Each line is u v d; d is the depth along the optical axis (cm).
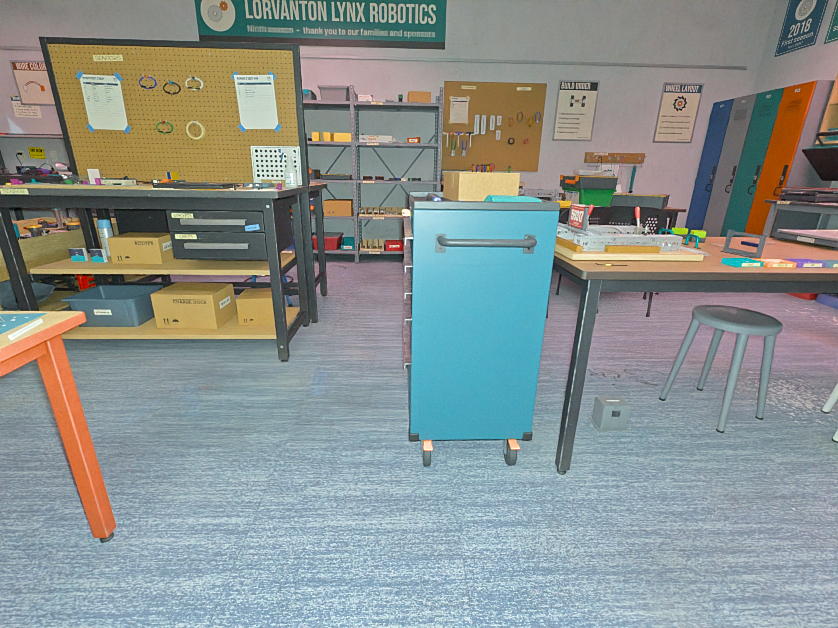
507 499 129.5
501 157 470.3
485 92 447.6
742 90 458.6
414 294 121.5
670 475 141.0
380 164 470.2
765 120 393.9
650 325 281.9
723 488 135.5
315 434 159.8
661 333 267.9
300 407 177.8
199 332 221.0
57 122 444.1
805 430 167.4
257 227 195.1
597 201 338.1
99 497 108.2
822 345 252.9
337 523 119.7
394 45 431.2
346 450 150.9
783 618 95.8
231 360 220.3
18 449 148.6
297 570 105.4
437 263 118.7
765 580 104.8
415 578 103.8
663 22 434.0
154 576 103.3
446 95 447.1
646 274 113.2
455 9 423.3
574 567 107.4
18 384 192.7
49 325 89.2
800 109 359.5
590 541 115.1
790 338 263.1
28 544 111.4
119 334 216.6
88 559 107.5
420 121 456.9
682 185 490.5
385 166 469.8
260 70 226.7
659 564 108.7
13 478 134.8
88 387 191.1
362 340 249.1
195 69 225.4
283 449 150.9
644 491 133.7
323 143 415.2
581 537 116.4
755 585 103.5
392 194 481.7
